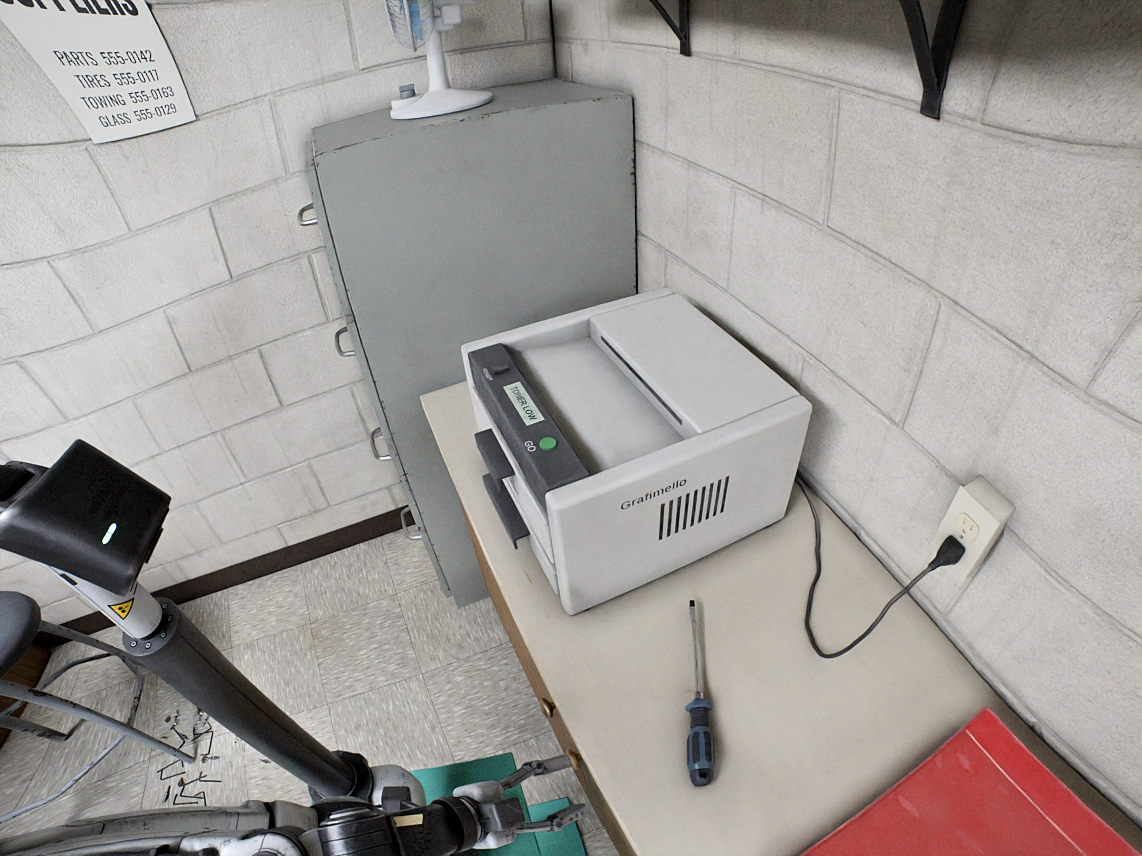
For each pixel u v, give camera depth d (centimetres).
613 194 113.6
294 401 150.8
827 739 61.5
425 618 168.7
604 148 106.6
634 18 90.4
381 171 91.5
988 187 46.4
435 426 111.0
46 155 90.1
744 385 77.5
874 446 77.0
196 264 116.6
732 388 77.1
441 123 91.2
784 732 63.2
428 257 105.3
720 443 69.4
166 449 138.6
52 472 23.5
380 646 161.2
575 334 93.5
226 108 100.1
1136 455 40.6
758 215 84.0
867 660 69.1
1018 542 55.6
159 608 33.8
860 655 69.8
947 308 57.6
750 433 70.8
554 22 118.5
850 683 66.9
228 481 154.3
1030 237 44.1
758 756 61.2
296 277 131.6
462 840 33.9
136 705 117.5
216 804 119.9
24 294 100.4
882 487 77.6
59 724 136.1
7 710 117.6
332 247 96.9
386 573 181.7
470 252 108.4
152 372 125.0
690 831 54.9
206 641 37.9
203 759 128.6
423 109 97.2
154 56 88.3
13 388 109.3
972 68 42.9
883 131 56.0
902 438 71.2
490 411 83.3
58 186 93.2
